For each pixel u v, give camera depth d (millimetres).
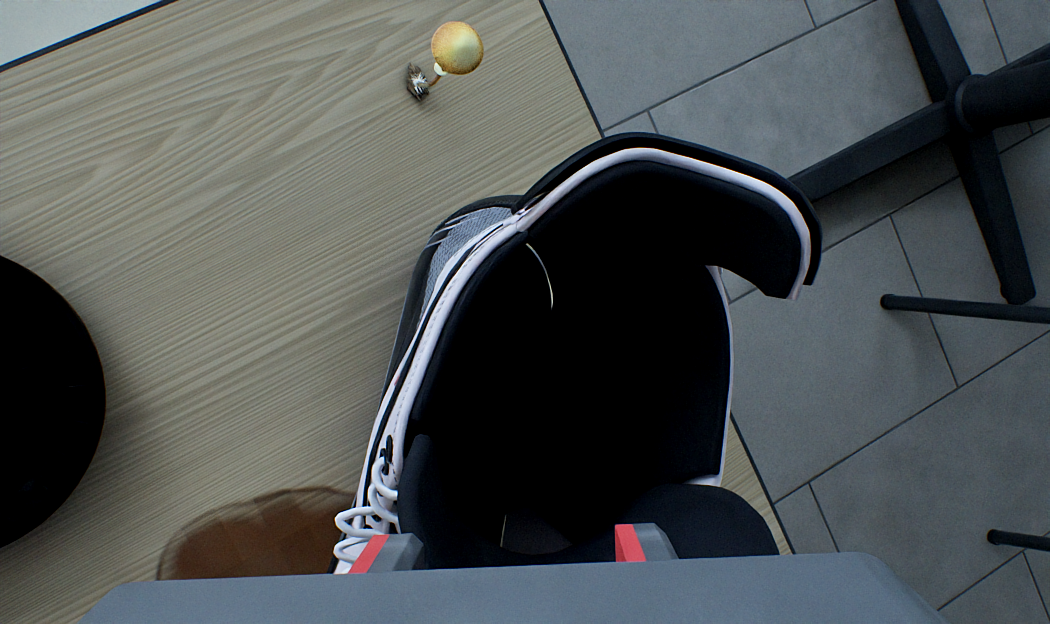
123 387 506
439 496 304
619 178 261
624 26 1388
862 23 1505
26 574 496
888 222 1532
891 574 115
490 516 459
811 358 1499
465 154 556
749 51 1448
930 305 1442
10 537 475
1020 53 1596
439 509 292
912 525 1567
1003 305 1335
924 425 1566
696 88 1425
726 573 115
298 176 529
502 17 560
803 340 1494
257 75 521
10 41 749
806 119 1481
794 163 1478
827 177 1452
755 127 1456
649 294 357
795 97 1474
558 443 431
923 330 1559
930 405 1568
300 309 532
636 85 1396
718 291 325
